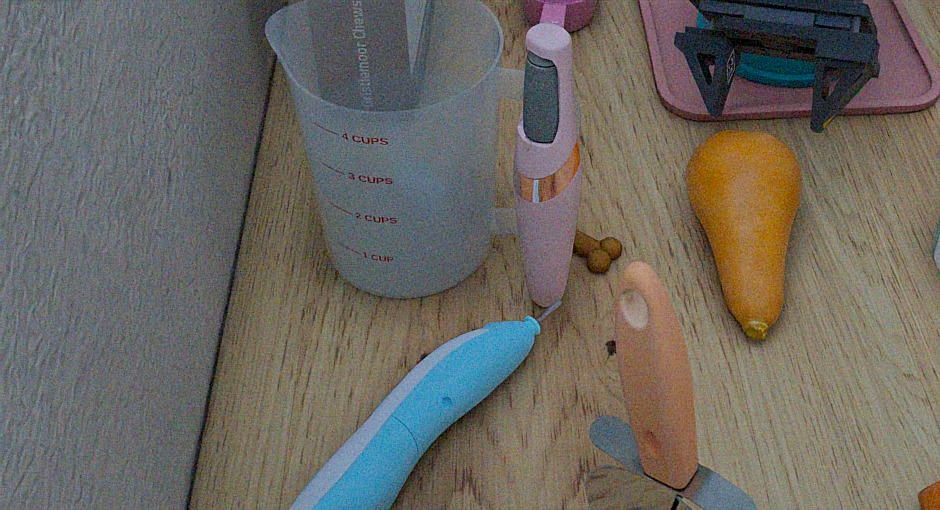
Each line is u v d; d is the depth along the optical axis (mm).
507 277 661
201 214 594
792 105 781
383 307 639
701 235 695
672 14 866
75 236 414
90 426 423
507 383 605
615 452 480
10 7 363
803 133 772
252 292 643
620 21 860
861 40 642
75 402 409
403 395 558
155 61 520
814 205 720
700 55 698
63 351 399
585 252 671
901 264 685
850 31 650
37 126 382
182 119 563
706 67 713
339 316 633
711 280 668
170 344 530
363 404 590
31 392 370
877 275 677
